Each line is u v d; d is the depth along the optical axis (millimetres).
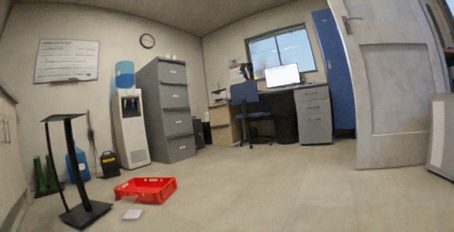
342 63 1546
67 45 1145
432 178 356
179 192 991
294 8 2068
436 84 389
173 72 1866
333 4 716
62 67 1148
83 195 608
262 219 611
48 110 1056
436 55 332
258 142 2504
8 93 350
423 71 452
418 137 542
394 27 506
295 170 1102
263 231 531
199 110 3192
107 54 1660
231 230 567
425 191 325
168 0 1812
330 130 1582
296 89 1740
